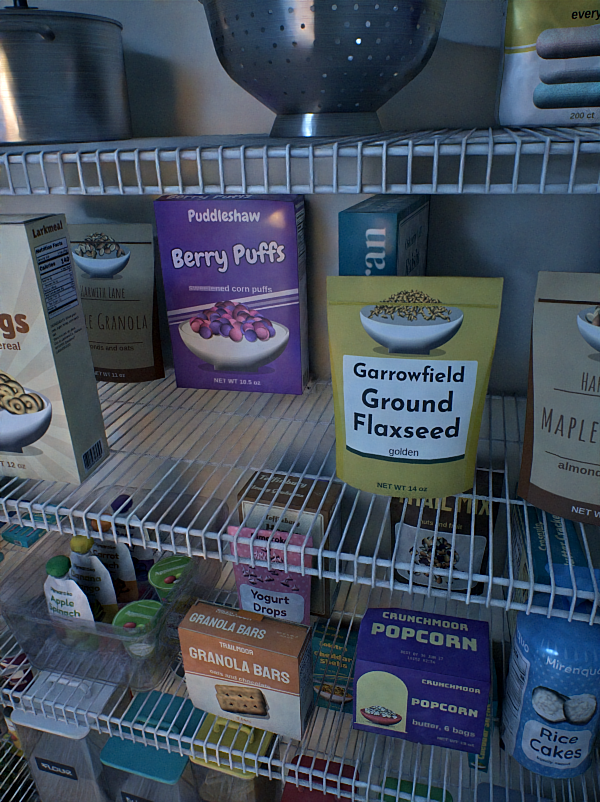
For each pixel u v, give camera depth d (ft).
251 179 2.697
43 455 2.141
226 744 2.677
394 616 2.413
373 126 1.871
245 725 2.670
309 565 2.672
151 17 2.530
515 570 2.757
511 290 2.583
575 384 1.760
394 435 1.939
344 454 2.073
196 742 2.380
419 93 2.371
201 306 2.717
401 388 1.905
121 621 2.714
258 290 2.627
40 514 3.722
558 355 1.766
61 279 1.969
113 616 2.886
